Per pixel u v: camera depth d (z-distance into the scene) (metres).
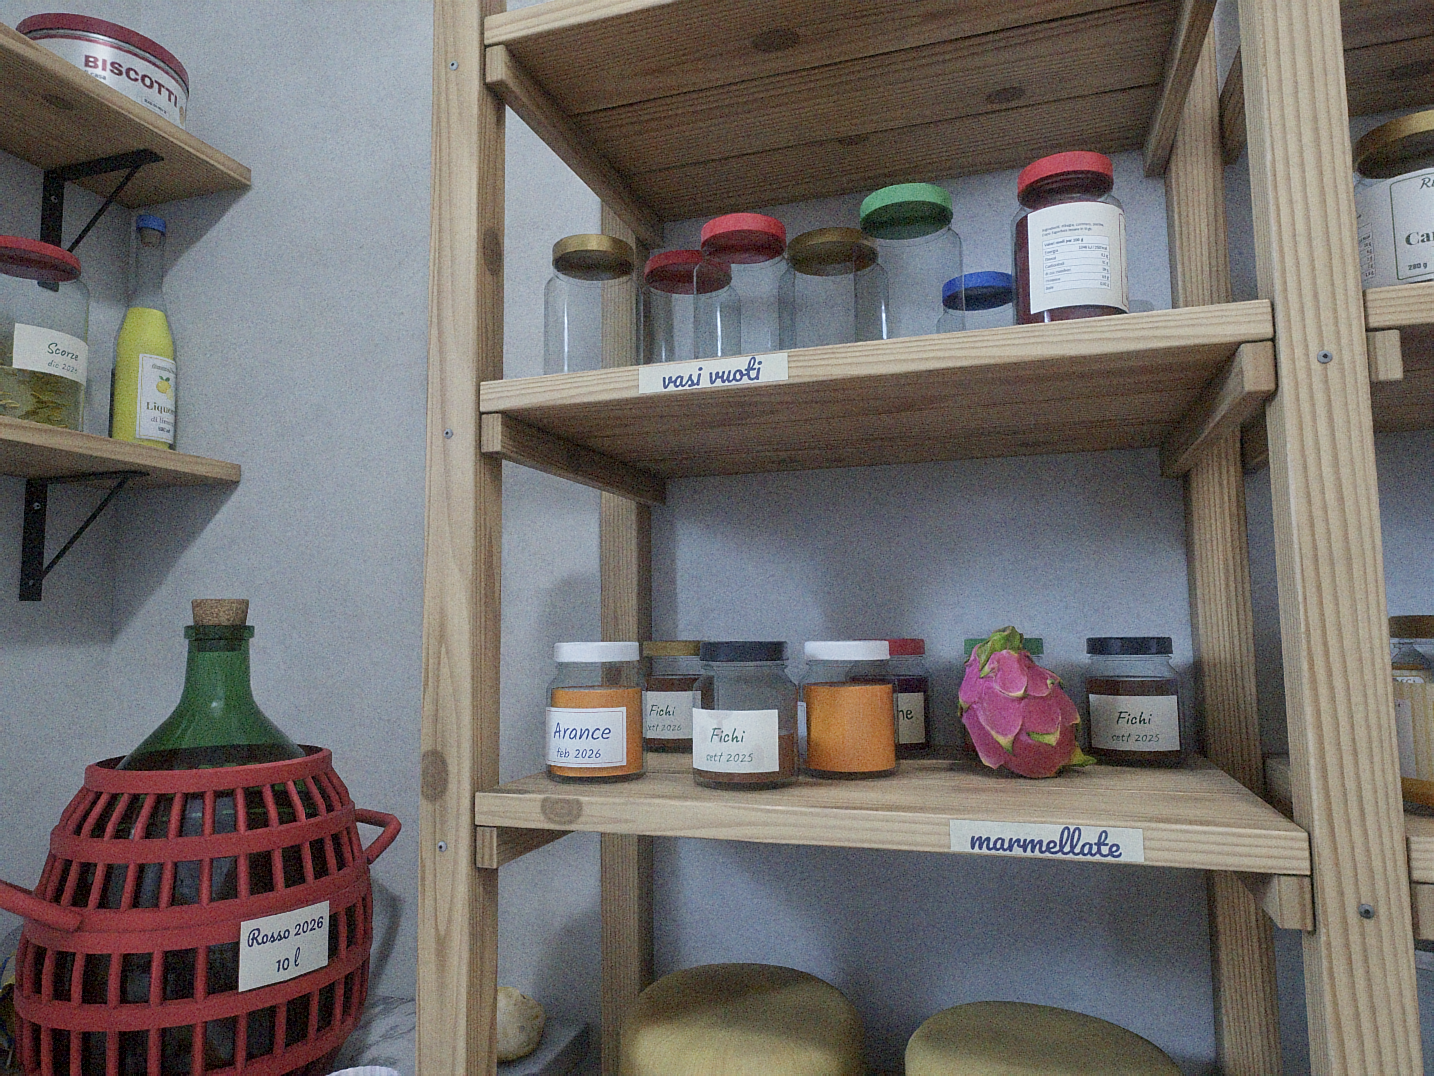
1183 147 0.787
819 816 0.552
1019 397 0.624
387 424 1.066
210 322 1.161
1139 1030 0.779
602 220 0.953
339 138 1.123
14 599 1.057
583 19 0.649
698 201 0.924
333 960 0.762
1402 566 0.750
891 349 0.562
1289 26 0.506
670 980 0.766
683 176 0.873
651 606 0.940
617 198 0.857
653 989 0.751
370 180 1.103
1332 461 0.482
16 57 0.891
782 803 0.569
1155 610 0.803
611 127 0.786
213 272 1.166
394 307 1.077
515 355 1.021
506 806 0.615
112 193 1.083
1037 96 0.748
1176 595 0.799
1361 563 0.474
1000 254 0.869
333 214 1.116
